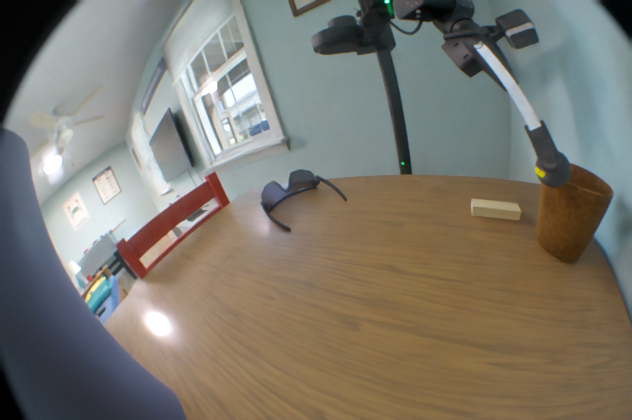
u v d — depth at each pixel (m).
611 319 0.063
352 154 0.933
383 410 0.110
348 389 0.129
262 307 0.218
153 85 1.069
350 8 0.439
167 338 0.204
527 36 0.072
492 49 0.111
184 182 1.939
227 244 0.373
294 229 0.343
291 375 0.147
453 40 0.144
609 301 0.075
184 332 0.209
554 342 0.093
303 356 0.160
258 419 0.118
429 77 0.551
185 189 2.036
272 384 0.143
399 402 0.112
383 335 0.159
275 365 0.157
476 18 0.286
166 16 0.465
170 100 1.157
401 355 0.141
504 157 0.599
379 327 0.166
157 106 1.278
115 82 0.752
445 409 0.097
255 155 1.186
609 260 0.105
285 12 0.505
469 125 0.601
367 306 0.187
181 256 0.403
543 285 0.135
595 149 0.112
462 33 0.120
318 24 0.530
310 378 0.143
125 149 2.404
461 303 0.159
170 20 0.530
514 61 0.290
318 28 0.545
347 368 0.144
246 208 0.515
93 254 1.504
